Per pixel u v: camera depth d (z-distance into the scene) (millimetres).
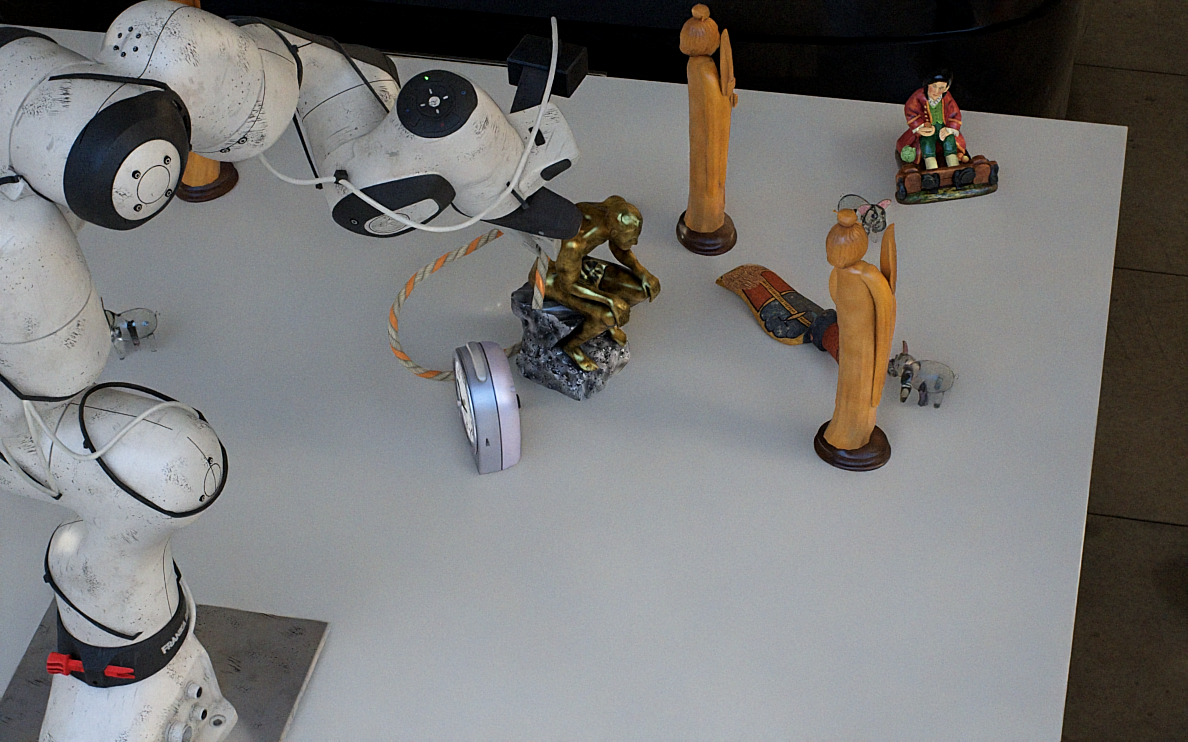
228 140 2067
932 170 2972
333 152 2279
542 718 2379
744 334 2806
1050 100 3589
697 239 2913
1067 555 2520
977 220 2951
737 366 2764
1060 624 2447
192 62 1993
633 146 3092
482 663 2437
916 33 3398
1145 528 3676
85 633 2257
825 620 2464
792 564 2525
